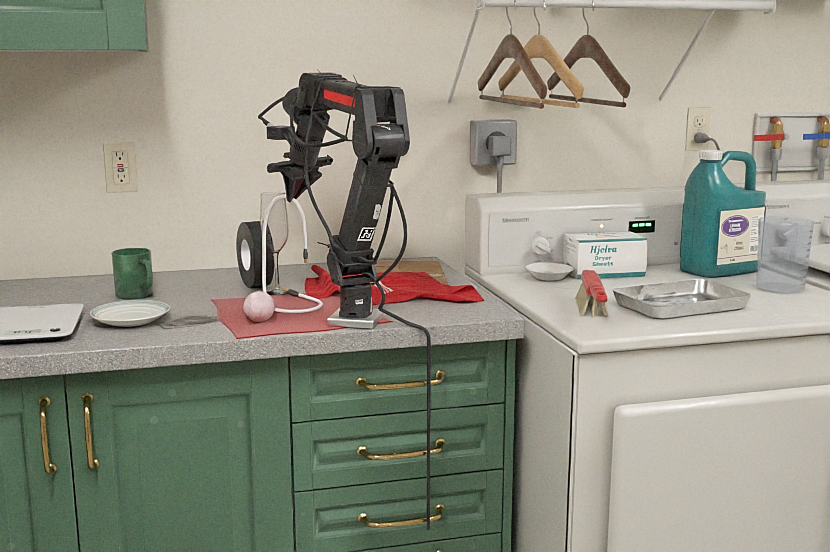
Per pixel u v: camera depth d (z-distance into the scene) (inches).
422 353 72.56
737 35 98.58
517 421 78.78
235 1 85.22
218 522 71.38
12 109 82.49
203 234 89.05
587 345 66.00
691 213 85.43
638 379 68.20
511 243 86.30
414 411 73.65
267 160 89.06
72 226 85.89
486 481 76.44
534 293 79.43
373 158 64.09
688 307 71.83
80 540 68.91
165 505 70.02
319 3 87.13
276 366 69.81
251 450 70.86
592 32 94.47
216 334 68.35
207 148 87.42
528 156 95.62
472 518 76.91
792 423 70.51
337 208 91.78
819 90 102.49
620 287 76.54
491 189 95.39
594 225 88.03
